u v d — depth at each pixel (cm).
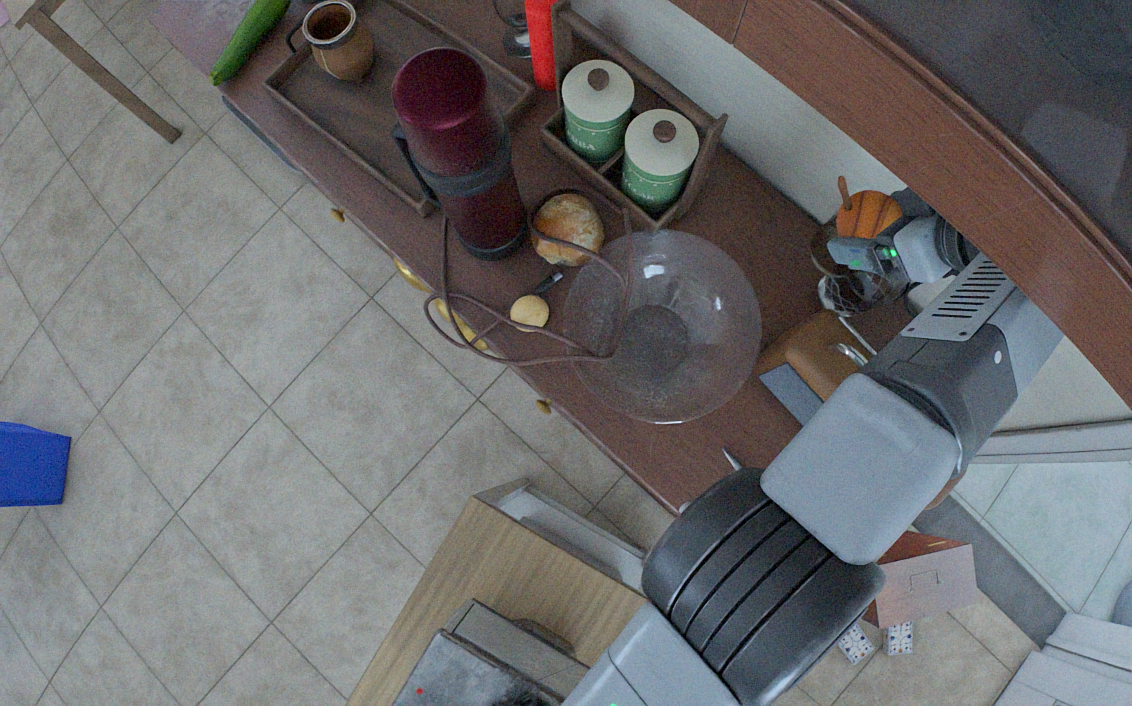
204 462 159.3
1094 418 64.8
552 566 82.0
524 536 82.7
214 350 164.7
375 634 151.4
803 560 25.3
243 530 156.1
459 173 54.4
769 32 25.1
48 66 184.9
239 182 173.6
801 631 23.5
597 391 76.4
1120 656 116.9
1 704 143.8
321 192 156.6
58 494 154.5
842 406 27.9
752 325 77.7
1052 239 21.7
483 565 82.1
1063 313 24.2
